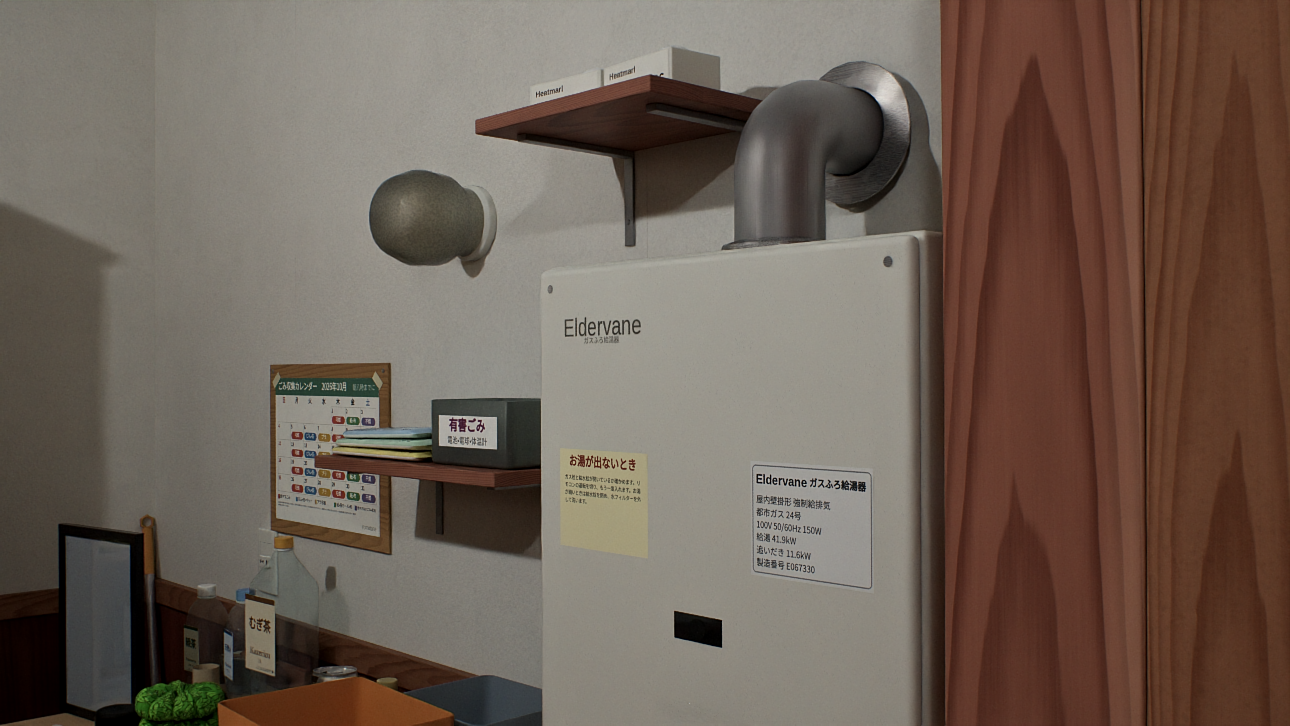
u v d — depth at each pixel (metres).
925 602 0.947
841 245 0.989
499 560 1.745
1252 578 0.538
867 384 0.968
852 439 0.979
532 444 1.500
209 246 2.455
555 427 1.252
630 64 1.345
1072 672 0.600
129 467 2.617
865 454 0.970
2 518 2.437
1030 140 0.617
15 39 2.462
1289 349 0.527
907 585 0.941
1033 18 0.616
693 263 1.109
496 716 1.690
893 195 1.257
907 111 1.218
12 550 2.450
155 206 2.659
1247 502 0.540
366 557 2.011
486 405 1.507
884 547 0.956
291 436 2.184
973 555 0.641
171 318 2.593
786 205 1.145
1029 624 0.617
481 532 1.777
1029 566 0.617
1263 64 0.535
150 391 2.650
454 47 1.830
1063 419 0.604
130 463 2.618
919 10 1.234
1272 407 0.532
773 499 1.039
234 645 2.353
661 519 1.138
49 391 2.503
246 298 2.333
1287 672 0.527
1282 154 0.529
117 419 2.600
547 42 1.669
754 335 1.055
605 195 1.581
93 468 2.564
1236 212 0.544
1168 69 0.566
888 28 1.261
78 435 2.543
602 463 1.198
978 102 0.639
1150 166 0.572
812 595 1.008
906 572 0.942
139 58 2.639
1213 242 0.551
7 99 2.451
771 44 1.377
